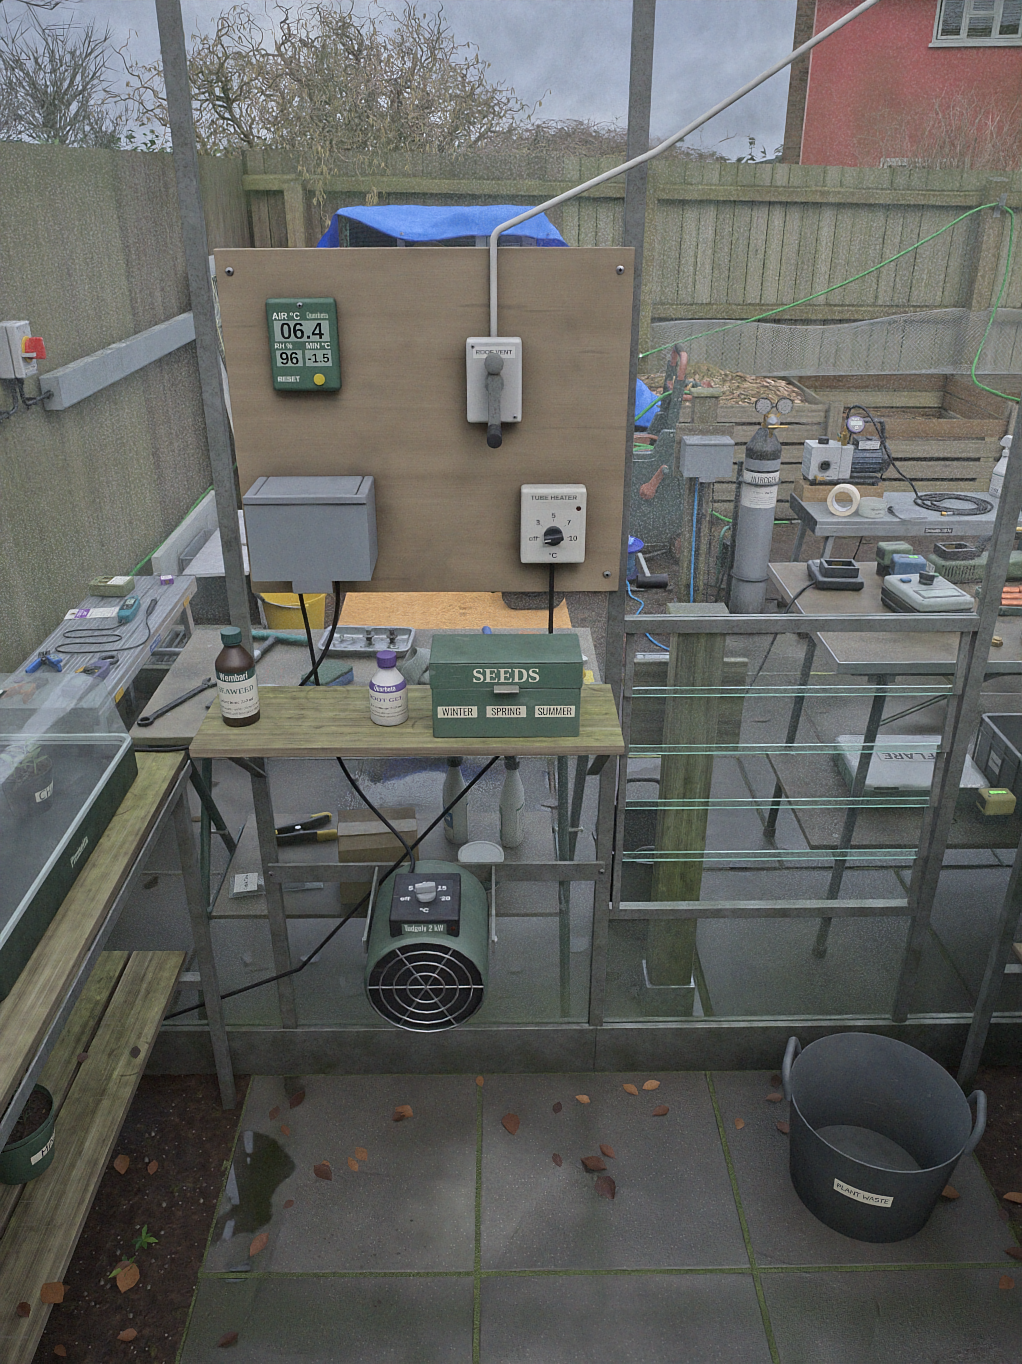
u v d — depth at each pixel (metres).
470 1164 1.944
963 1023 2.101
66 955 1.301
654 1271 1.752
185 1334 1.654
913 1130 1.944
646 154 1.382
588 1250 1.784
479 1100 2.083
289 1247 1.791
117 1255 1.774
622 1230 1.819
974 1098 1.784
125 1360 1.616
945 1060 2.145
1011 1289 1.714
